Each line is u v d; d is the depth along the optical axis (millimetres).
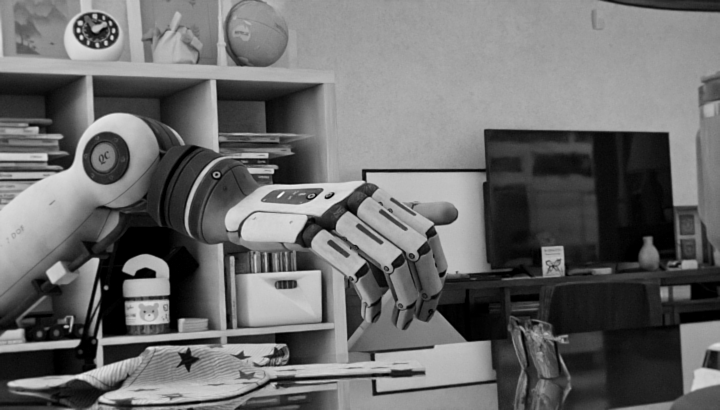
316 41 6166
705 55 7454
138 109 3796
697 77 7409
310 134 3720
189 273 3543
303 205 826
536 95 6810
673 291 6629
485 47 6664
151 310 3351
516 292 6657
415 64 6440
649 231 6795
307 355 3759
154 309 3354
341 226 804
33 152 3229
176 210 860
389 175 6135
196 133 3564
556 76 6887
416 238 812
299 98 3777
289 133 3837
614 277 6338
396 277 799
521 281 6125
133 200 876
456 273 6096
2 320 912
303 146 3759
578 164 6583
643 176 6800
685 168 7313
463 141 6555
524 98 6769
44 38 3617
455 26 6578
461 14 6602
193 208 852
